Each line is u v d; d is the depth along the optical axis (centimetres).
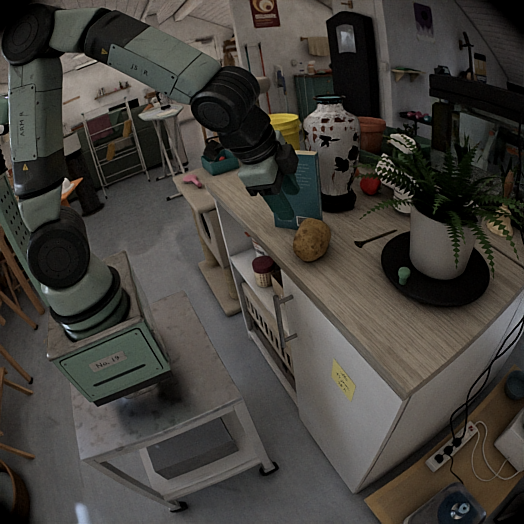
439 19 202.7
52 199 40.0
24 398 134.7
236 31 341.2
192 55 32.5
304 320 67.5
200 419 61.5
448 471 75.6
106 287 51.5
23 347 168.6
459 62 241.3
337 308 53.7
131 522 84.8
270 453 108.4
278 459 105.9
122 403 63.9
